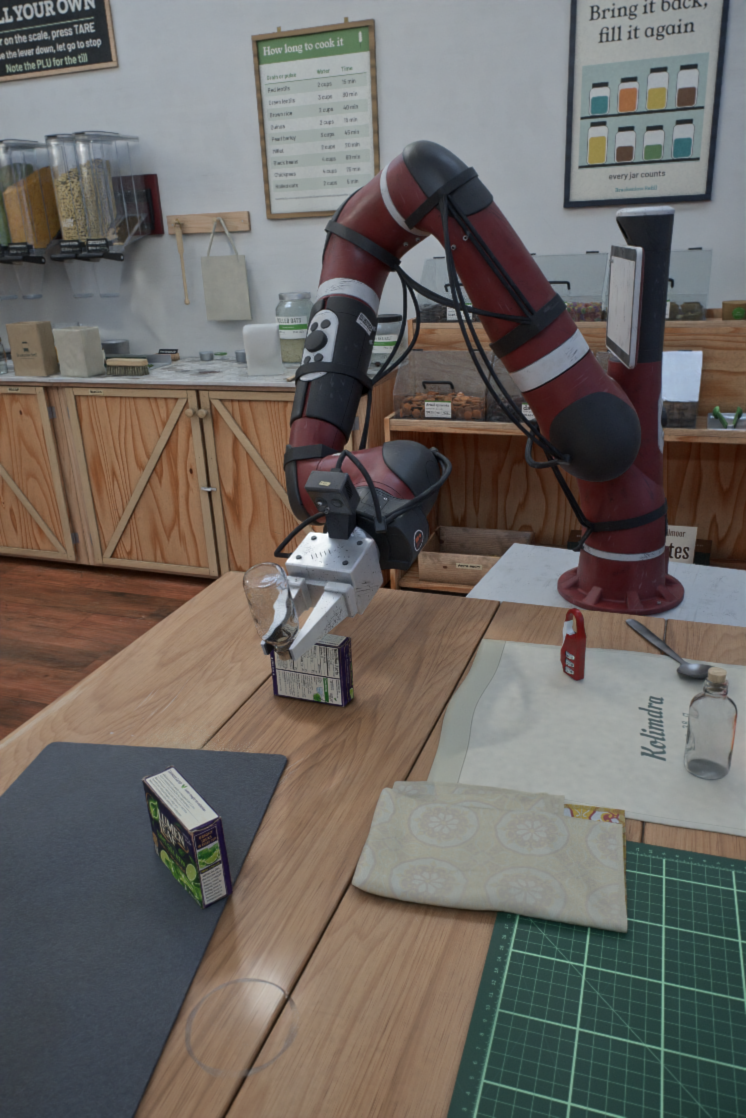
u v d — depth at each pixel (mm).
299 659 890
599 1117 471
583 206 2764
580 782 754
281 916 624
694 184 2638
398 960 582
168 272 3395
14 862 687
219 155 3148
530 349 1085
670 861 655
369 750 817
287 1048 523
